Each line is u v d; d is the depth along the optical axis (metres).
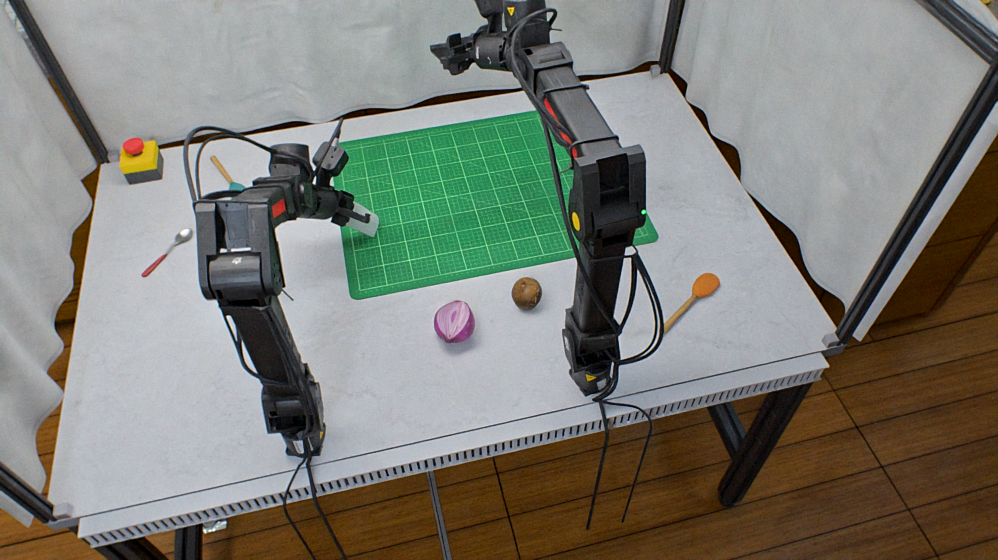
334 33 1.519
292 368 0.904
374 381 1.212
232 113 1.591
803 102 1.275
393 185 1.510
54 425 1.965
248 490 1.096
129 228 1.445
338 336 1.271
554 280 1.345
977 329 2.126
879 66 1.064
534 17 1.024
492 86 1.713
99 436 1.153
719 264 1.365
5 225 1.173
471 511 1.799
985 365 2.047
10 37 1.301
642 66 1.930
